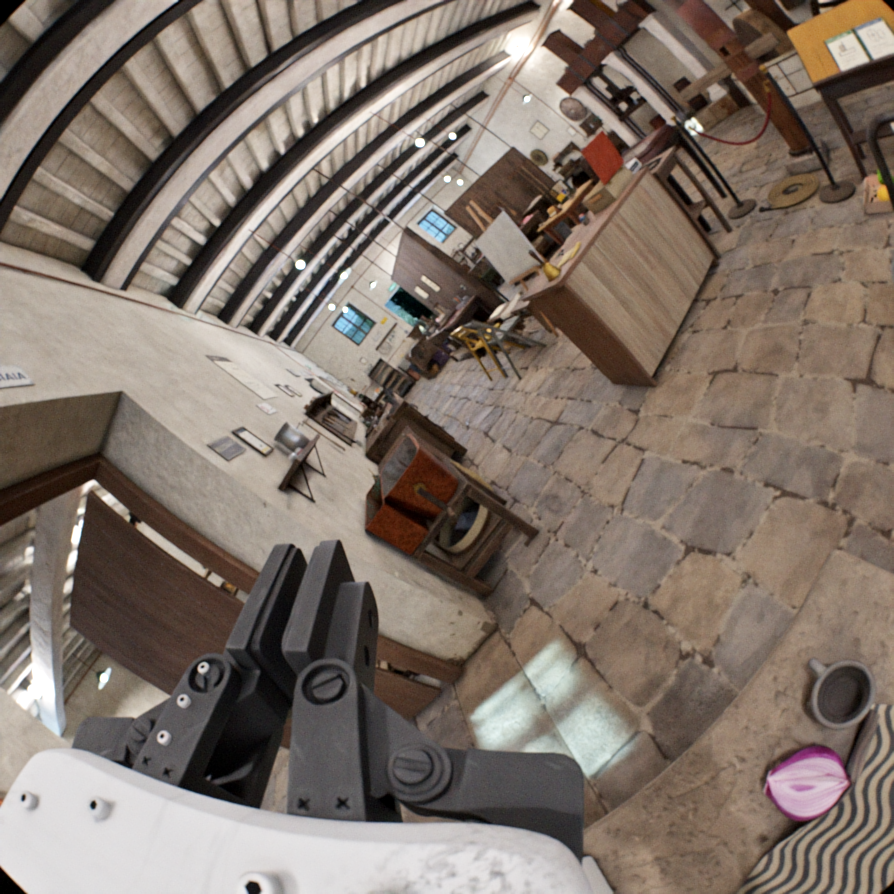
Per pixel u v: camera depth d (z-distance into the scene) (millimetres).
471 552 1991
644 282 1678
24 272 839
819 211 1067
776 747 164
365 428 5332
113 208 1577
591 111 4931
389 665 2115
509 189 6137
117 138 1111
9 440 510
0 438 467
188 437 1275
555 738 1042
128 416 1124
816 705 139
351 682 52
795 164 1227
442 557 2284
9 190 501
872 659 132
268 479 1548
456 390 5808
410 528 1805
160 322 2266
